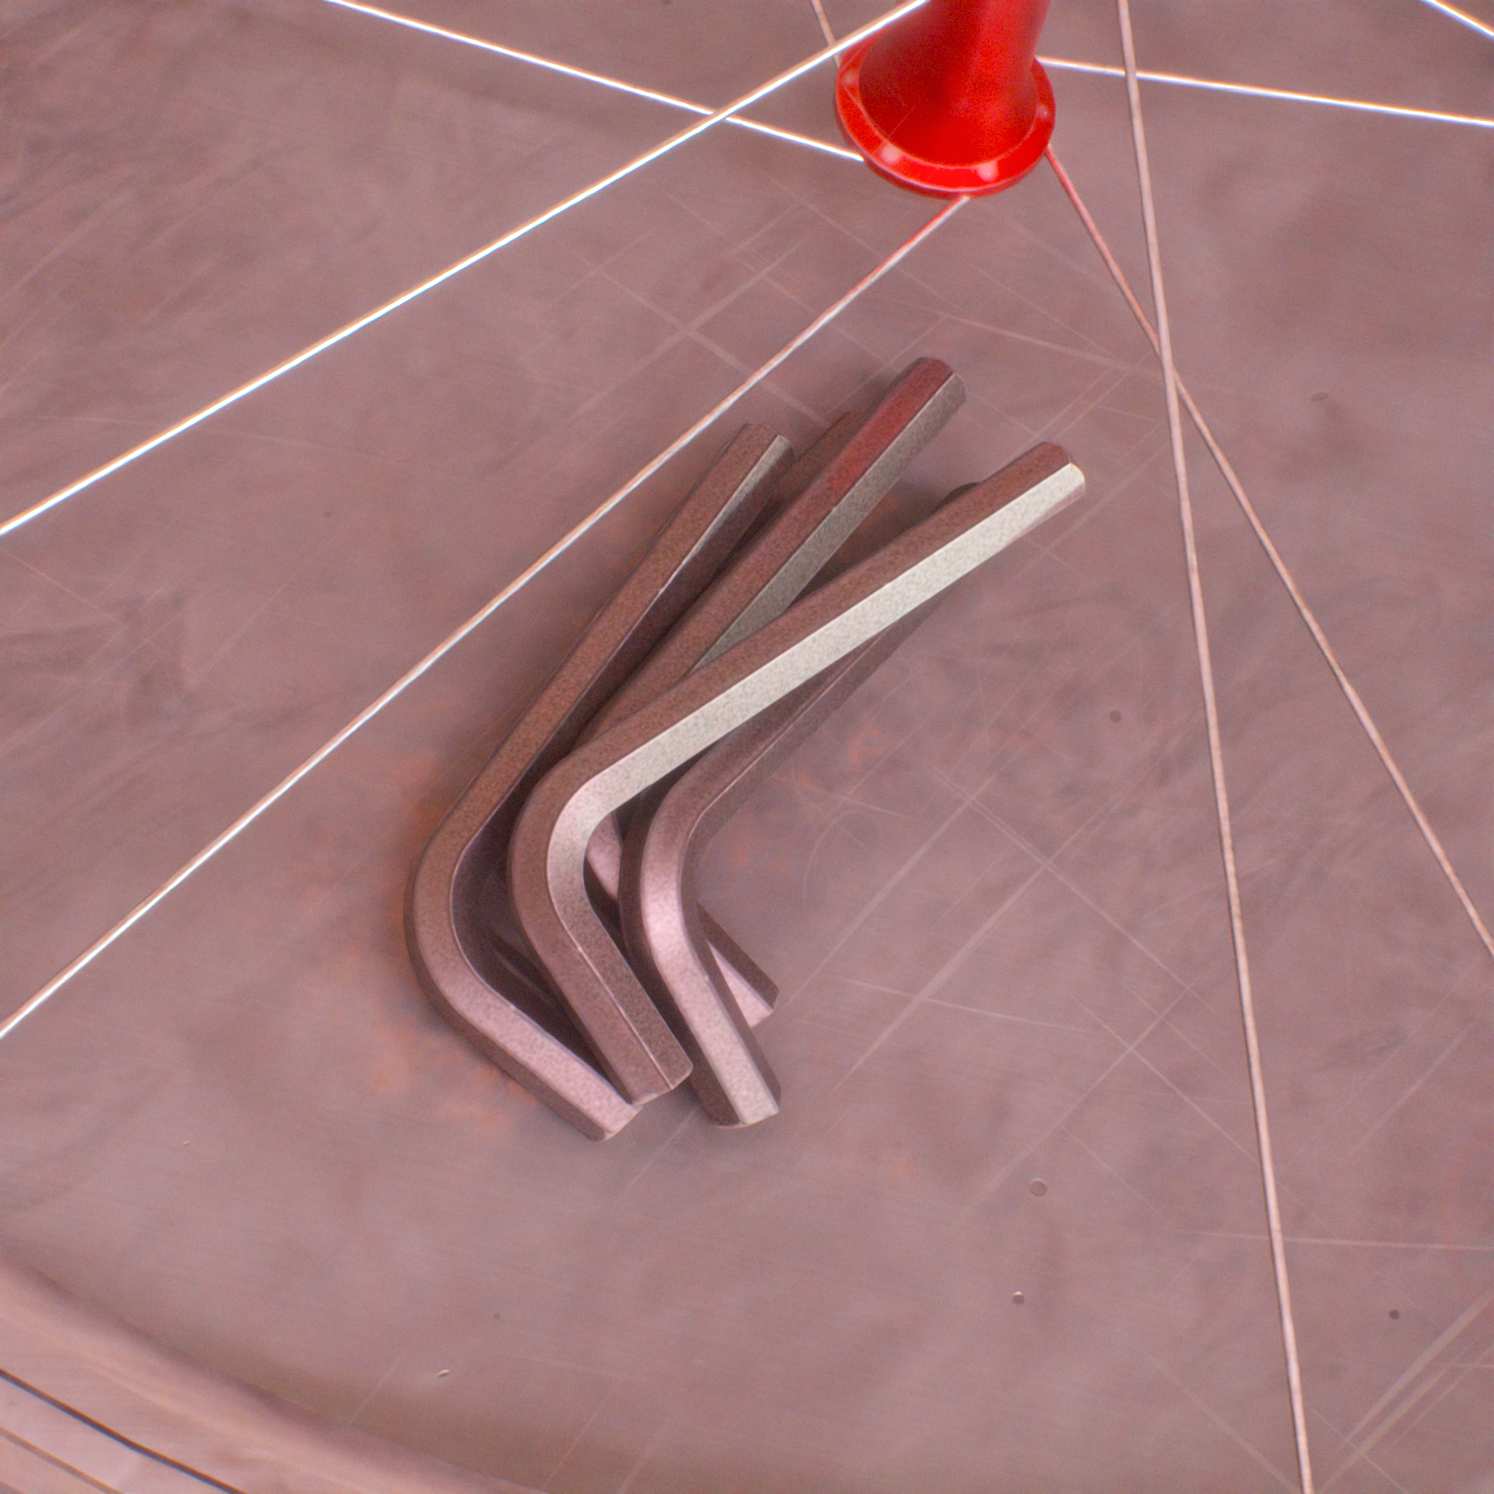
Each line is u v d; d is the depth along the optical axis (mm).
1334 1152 715
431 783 727
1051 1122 711
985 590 762
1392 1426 692
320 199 784
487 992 685
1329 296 805
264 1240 681
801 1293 690
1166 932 732
